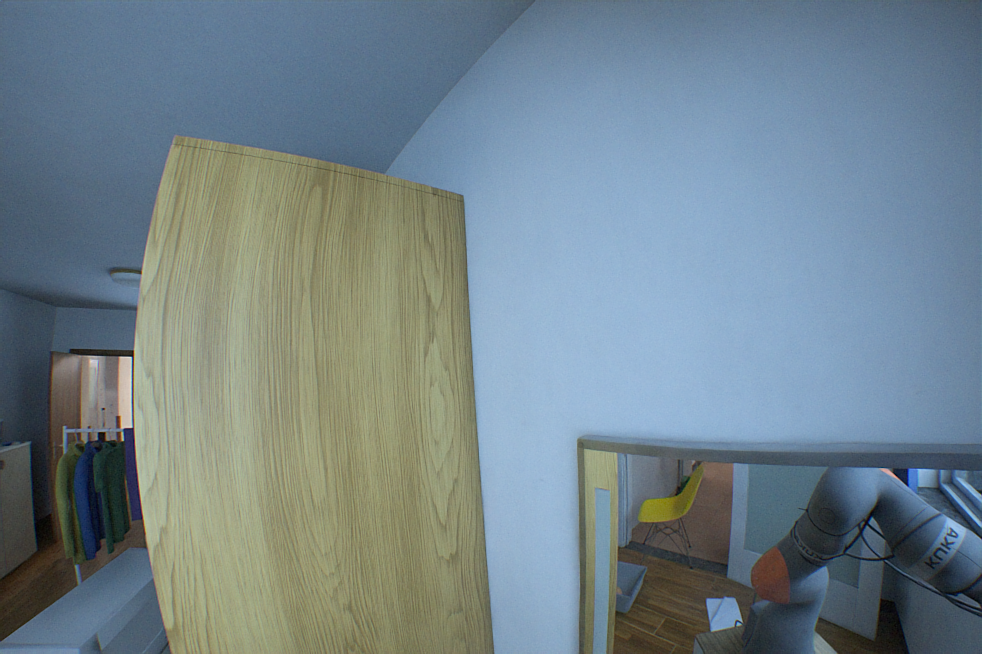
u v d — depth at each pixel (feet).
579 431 1.550
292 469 1.453
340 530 1.527
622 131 1.391
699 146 1.098
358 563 1.535
